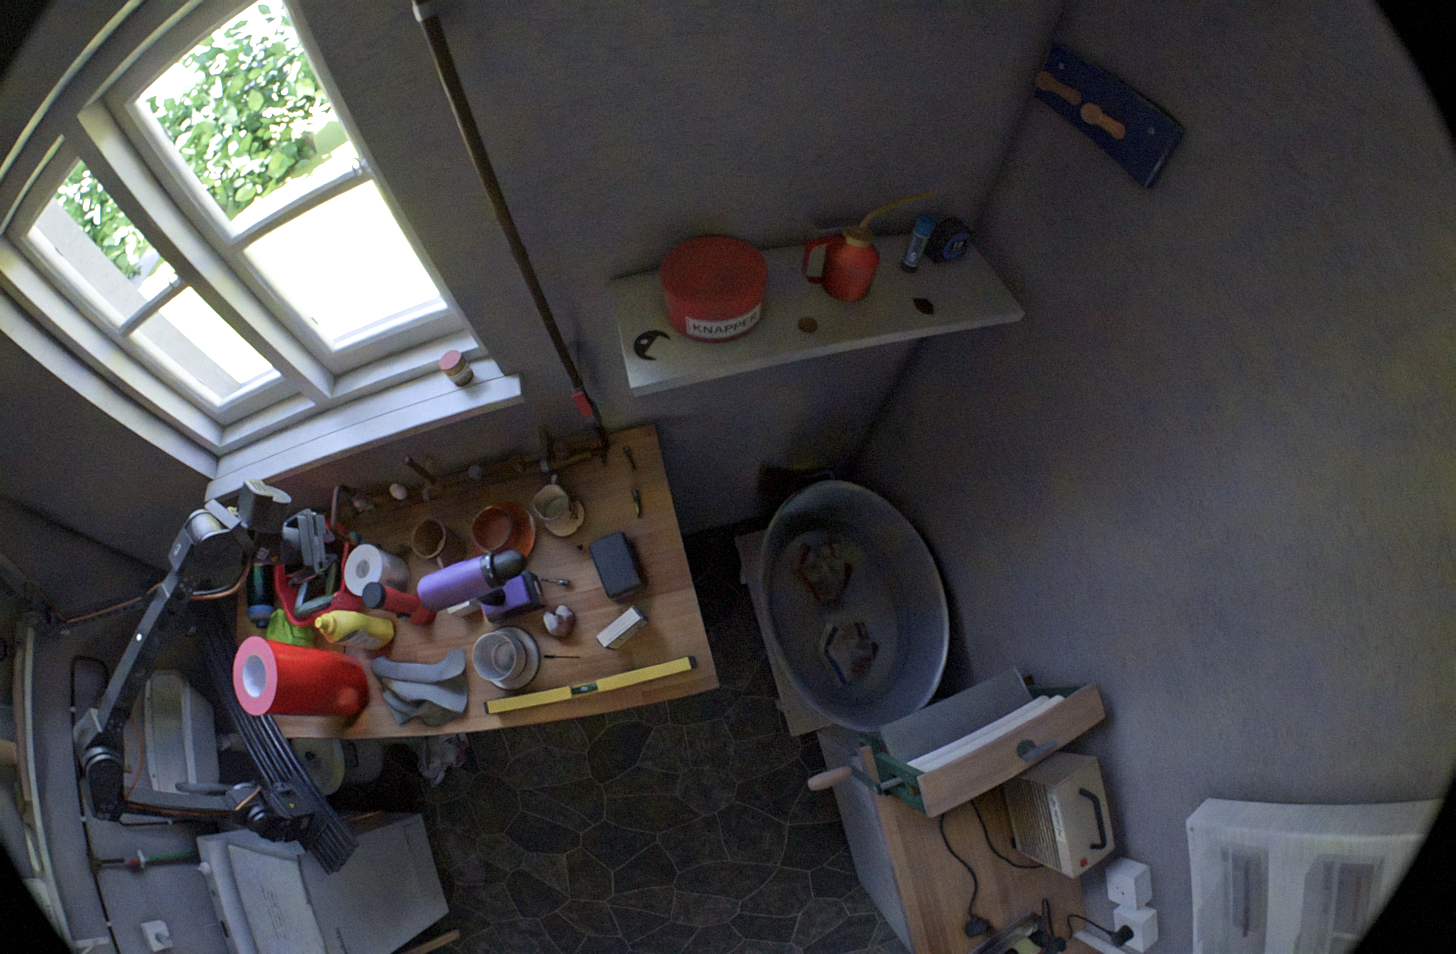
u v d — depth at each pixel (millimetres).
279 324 571
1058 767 557
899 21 352
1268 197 195
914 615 1132
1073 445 594
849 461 1549
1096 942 425
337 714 675
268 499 454
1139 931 315
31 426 269
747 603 1684
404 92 309
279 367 595
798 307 596
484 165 345
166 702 727
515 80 345
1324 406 194
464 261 522
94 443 411
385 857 978
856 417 1252
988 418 800
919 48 384
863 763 726
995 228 630
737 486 1482
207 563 368
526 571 828
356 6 212
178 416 560
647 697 768
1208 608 363
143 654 289
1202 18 157
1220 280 288
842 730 1251
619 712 1516
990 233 646
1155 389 421
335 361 701
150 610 302
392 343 722
